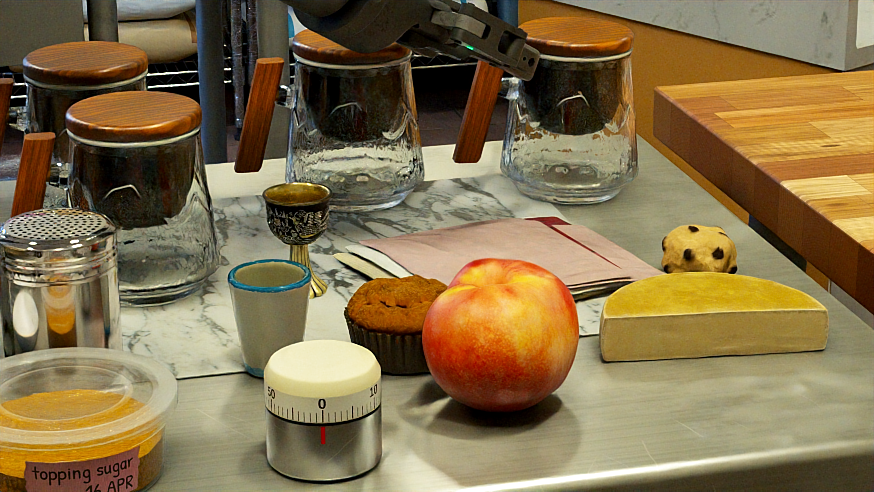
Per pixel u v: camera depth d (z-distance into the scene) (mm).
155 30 4660
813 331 1258
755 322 1250
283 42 2724
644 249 1433
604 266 1362
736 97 1751
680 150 1735
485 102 1510
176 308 1329
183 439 1150
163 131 1293
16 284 1178
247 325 1211
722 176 1649
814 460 1137
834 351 1263
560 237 1418
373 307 1224
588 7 2156
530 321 1138
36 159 1316
